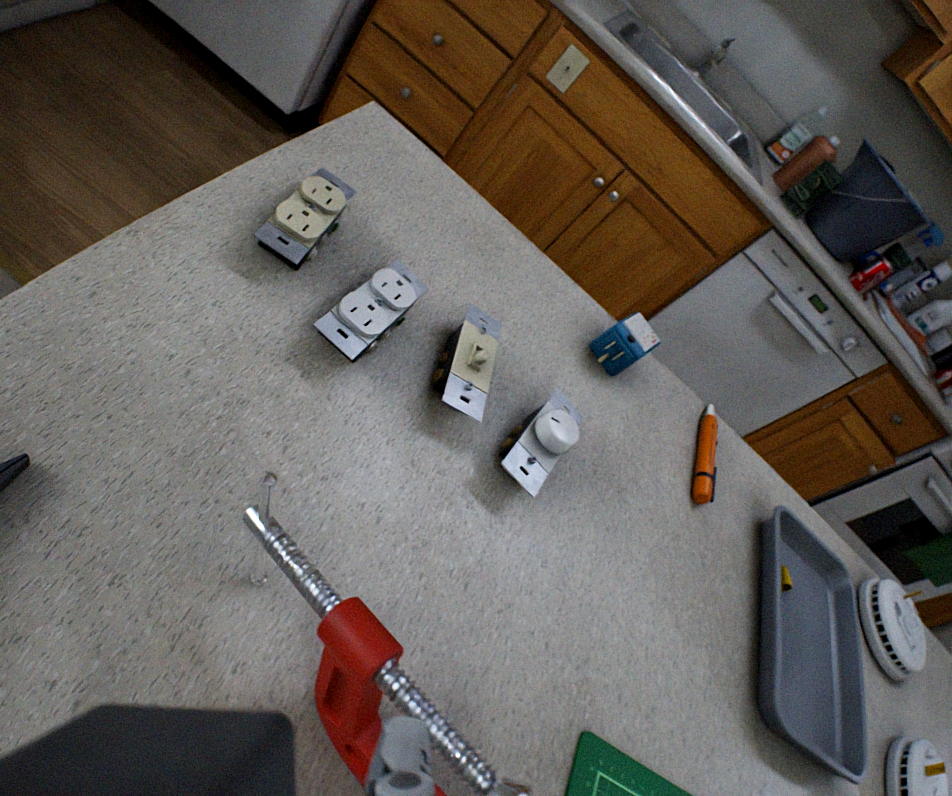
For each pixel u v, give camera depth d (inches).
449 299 18.59
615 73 56.96
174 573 10.05
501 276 21.03
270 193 16.27
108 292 11.91
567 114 60.88
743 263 64.68
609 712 14.05
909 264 63.06
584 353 21.69
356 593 11.90
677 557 18.79
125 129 58.45
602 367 21.94
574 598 15.31
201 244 13.99
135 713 2.78
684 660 16.55
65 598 8.80
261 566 10.41
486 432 16.52
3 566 8.45
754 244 62.64
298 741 9.81
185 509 10.73
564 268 73.03
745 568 20.86
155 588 9.73
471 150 67.42
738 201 60.00
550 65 58.29
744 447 25.48
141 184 56.33
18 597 8.37
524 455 15.52
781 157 72.87
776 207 58.41
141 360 11.65
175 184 58.94
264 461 12.18
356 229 17.66
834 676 20.63
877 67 64.82
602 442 19.53
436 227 20.19
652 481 20.10
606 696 14.26
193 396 11.96
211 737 2.54
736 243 62.92
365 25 62.85
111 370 11.16
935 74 53.47
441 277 18.93
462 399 16.26
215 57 69.20
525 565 14.91
